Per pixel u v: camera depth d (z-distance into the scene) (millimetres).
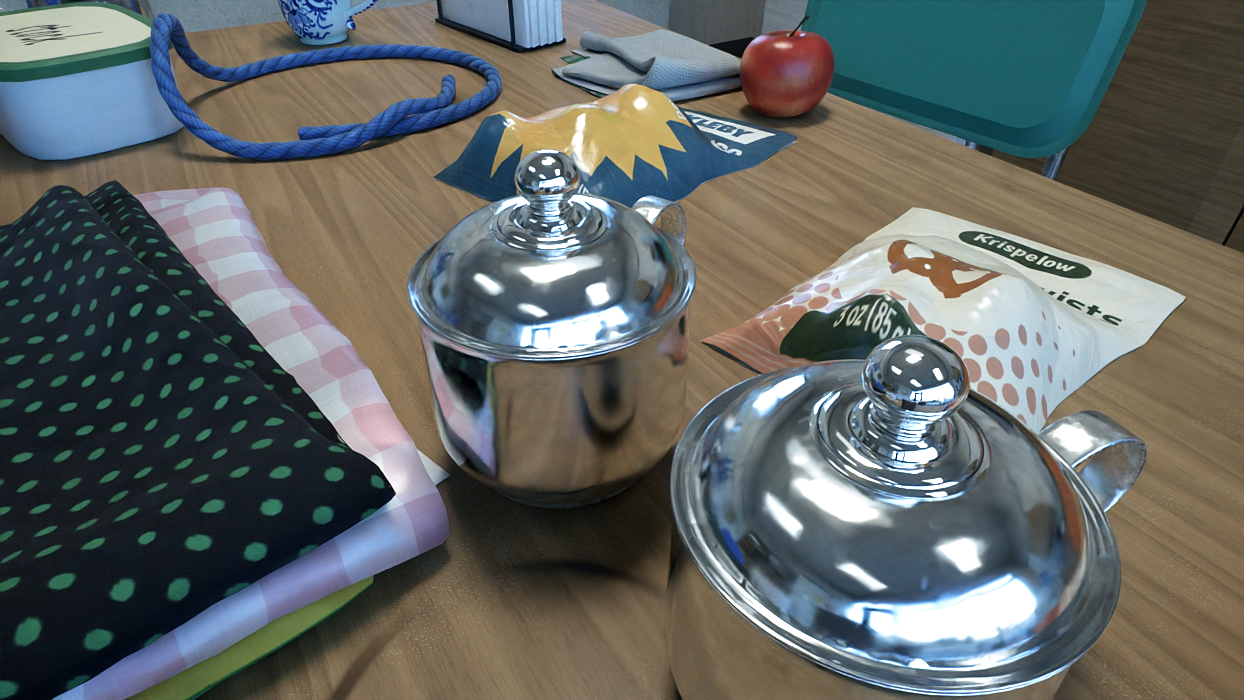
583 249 216
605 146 435
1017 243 400
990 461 147
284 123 562
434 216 441
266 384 262
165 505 204
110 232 334
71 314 306
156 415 255
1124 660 218
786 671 142
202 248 361
